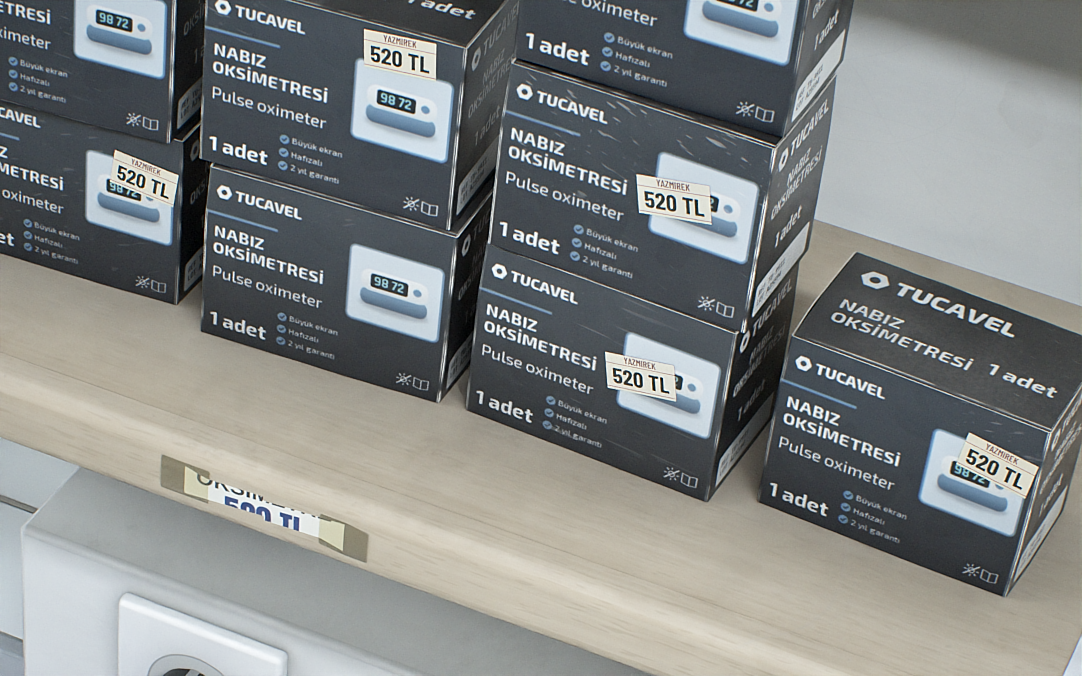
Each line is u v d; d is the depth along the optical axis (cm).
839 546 98.7
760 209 92.2
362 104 96.7
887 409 95.3
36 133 103.8
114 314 105.6
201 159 103.7
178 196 103.0
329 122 97.7
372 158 97.9
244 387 102.9
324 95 97.1
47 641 139.9
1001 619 96.5
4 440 142.8
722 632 95.0
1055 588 97.9
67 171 104.3
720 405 97.3
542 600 97.1
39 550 136.4
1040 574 98.4
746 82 90.4
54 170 104.5
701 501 100.0
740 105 91.0
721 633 95.0
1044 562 98.9
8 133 104.3
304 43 96.1
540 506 99.1
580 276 97.2
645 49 91.2
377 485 99.4
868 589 97.1
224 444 100.3
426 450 101.0
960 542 96.8
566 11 91.6
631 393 98.8
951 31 108.3
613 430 100.1
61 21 99.6
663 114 91.8
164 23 98.1
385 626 132.8
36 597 138.4
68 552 135.6
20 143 104.4
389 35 94.6
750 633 95.0
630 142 93.1
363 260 100.4
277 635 132.8
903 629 95.7
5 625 150.8
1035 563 98.8
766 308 97.5
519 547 97.4
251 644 133.1
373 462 100.2
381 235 99.4
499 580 97.4
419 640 132.3
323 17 95.2
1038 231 111.6
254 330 104.1
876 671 94.0
